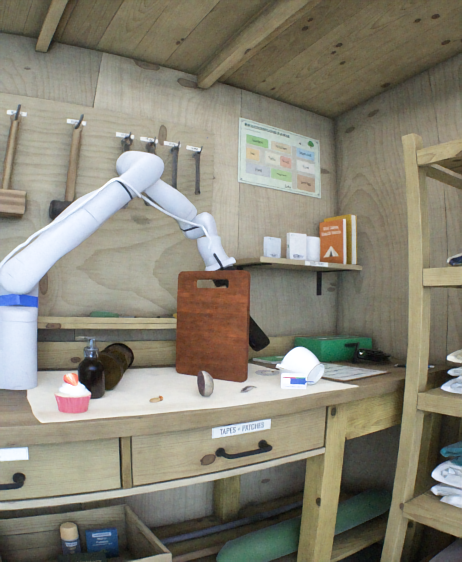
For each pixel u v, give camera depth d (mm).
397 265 1568
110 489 734
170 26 1220
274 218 1664
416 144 1078
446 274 986
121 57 1352
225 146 1562
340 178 1843
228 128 1573
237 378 1107
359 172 1749
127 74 1364
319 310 1766
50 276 1202
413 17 1148
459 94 1332
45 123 1202
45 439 644
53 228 928
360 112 1745
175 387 1019
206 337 1169
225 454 835
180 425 777
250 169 1612
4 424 624
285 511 1457
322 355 1489
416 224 1069
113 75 1336
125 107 1358
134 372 1203
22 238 1162
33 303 946
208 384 901
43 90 1210
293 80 1570
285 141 1715
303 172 1756
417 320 1050
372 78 1538
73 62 1261
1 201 1068
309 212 1765
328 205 1827
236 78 1552
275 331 1640
